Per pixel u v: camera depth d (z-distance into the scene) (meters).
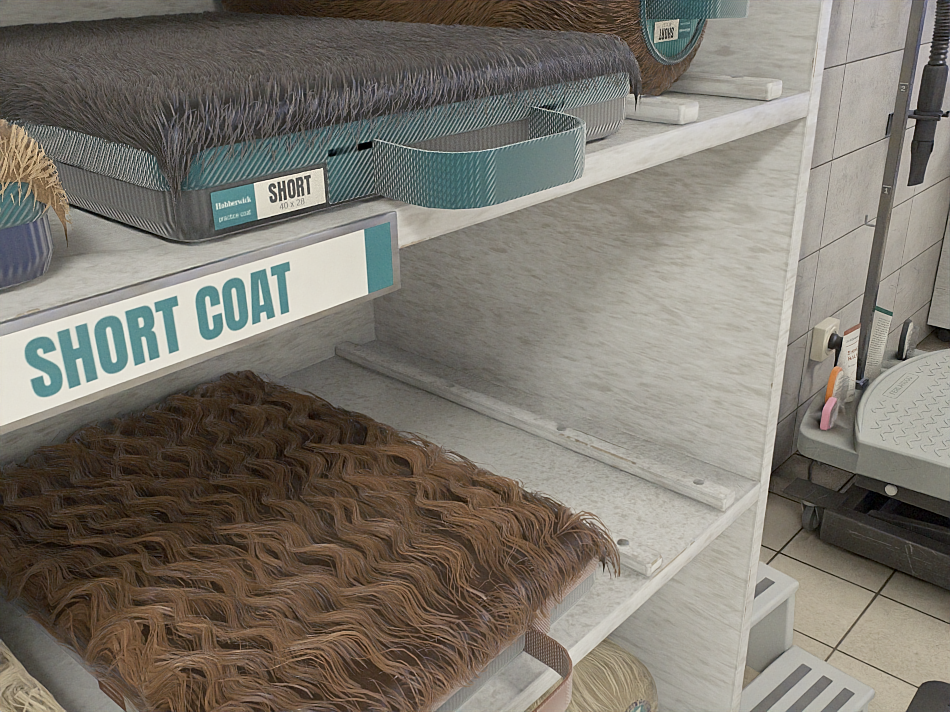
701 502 0.748
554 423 0.851
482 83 0.408
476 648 0.530
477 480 0.673
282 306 0.343
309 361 1.007
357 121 0.364
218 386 0.821
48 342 0.280
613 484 0.777
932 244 2.727
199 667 0.509
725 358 0.763
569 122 0.419
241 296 0.328
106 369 0.297
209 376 0.914
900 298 2.629
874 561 1.901
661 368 0.810
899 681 1.594
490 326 0.939
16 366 0.275
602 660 0.833
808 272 2.055
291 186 0.349
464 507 0.638
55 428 0.808
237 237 0.344
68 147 0.357
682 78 0.642
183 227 0.327
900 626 1.721
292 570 0.581
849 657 1.649
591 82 0.466
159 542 0.616
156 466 0.698
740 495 0.759
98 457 0.714
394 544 0.604
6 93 0.384
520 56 0.434
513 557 0.598
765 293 0.720
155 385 0.871
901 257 2.535
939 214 2.699
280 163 0.342
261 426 0.754
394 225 0.376
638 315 0.809
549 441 0.846
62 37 0.529
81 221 0.368
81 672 0.586
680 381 0.801
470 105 0.407
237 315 0.329
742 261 0.725
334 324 1.020
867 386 2.034
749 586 0.824
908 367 2.055
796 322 2.080
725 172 0.711
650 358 0.815
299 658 0.500
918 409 1.872
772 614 1.477
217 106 0.321
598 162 0.477
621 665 0.827
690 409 0.803
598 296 0.833
